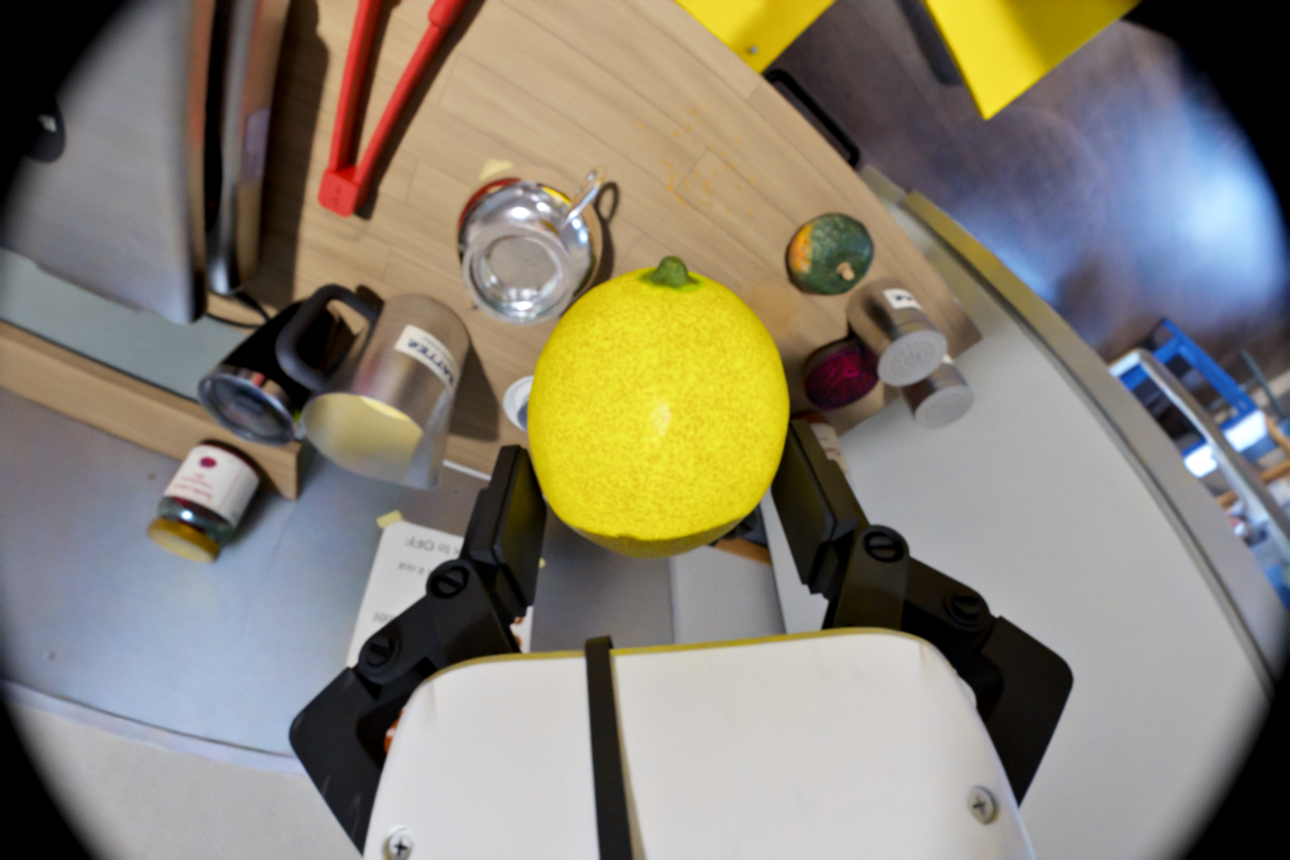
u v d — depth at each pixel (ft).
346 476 1.648
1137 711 1.042
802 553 0.365
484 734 0.195
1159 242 3.608
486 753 0.187
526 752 0.187
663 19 0.761
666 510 0.323
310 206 1.031
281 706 1.116
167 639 0.999
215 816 0.852
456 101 0.874
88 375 0.921
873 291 1.237
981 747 0.166
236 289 1.025
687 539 0.364
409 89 0.797
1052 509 1.548
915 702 0.187
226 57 0.582
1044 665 0.226
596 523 0.362
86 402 1.001
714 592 2.577
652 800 0.164
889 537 0.300
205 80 0.538
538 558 0.414
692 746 0.182
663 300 0.302
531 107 0.899
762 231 1.156
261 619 1.209
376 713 0.261
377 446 1.290
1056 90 2.683
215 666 1.054
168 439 1.163
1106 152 2.995
